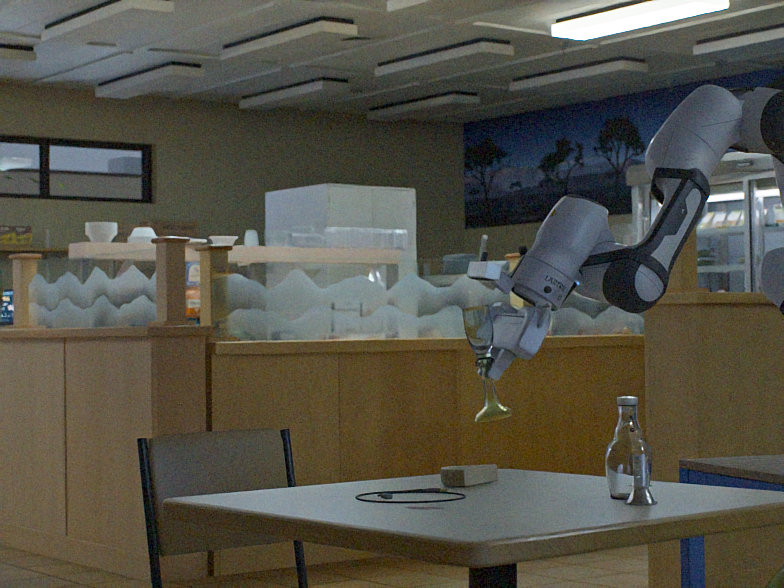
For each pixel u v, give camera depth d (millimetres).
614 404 8013
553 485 2637
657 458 5837
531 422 7669
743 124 2578
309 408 6890
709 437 5720
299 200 11416
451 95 12993
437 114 14419
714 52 10780
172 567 6455
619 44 10888
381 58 11428
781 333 5979
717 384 5754
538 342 2353
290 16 9867
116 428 6684
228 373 6648
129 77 11927
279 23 10084
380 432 7119
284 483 3139
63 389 7089
